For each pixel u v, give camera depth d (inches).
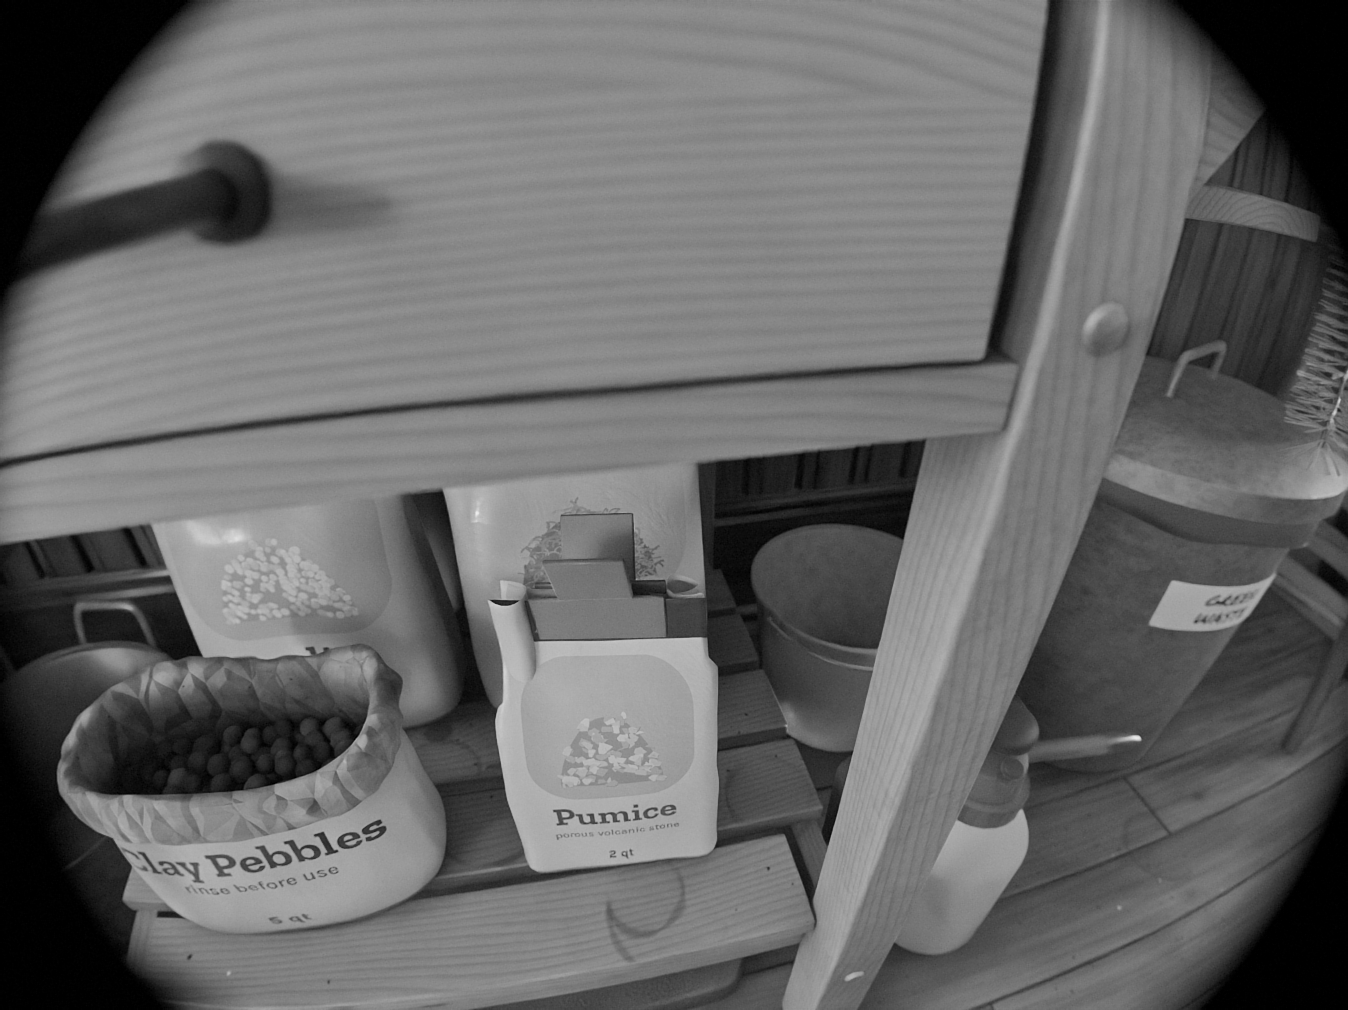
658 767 13.76
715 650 22.87
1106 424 6.70
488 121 4.07
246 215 3.92
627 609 12.41
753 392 5.73
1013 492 6.94
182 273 4.10
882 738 10.44
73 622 27.28
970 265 5.37
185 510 5.15
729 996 19.70
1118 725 24.53
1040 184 5.56
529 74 3.97
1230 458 17.74
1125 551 20.66
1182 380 21.54
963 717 9.19
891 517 34.61
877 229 5.04
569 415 5.48
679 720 13.33
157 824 10.33
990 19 4.28
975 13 4.24
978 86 4.55
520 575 17.19
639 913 15.00
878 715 10.51
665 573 18.48
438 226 4.36
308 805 11.32
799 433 6.07
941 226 5.13
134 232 3.02
